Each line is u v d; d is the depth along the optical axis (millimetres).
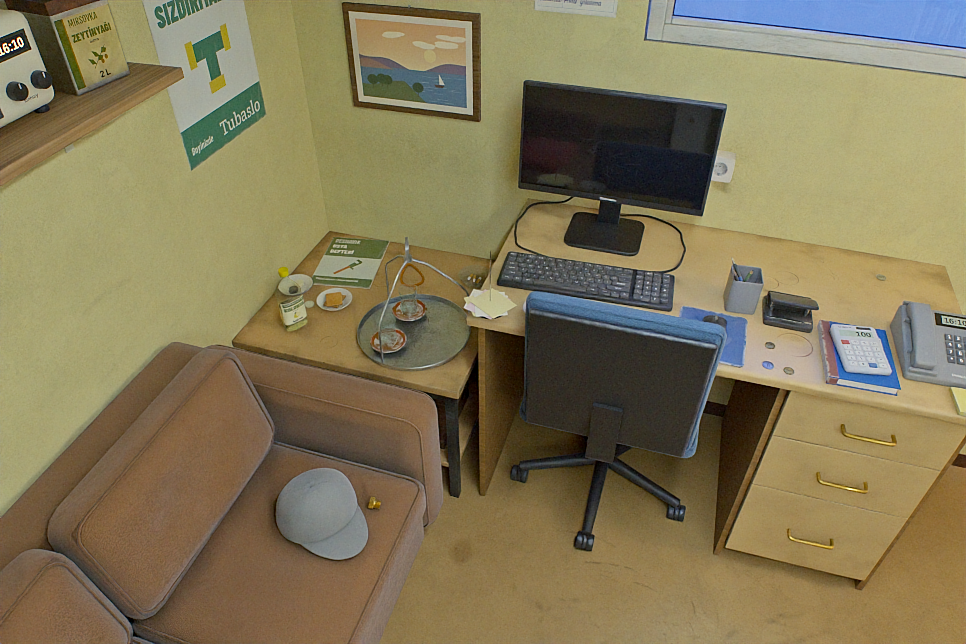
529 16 1744
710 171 1690
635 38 1700
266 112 1909
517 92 1883
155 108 1499
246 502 1603
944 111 1582
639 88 1775
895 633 1788
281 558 1503
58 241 1319
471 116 1954
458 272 2209
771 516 1781
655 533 2037
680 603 1866
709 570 1942
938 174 1675
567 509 2104
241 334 1977
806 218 1855
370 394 1655
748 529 1841
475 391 2271
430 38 1845
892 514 1647
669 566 1953
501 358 1966
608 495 2143
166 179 1579
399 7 1819
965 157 1630
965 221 1725
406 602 1871
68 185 1316
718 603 1864
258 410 1649
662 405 1543
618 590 1897
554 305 1470
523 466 2136
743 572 1935
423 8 1811
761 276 1616
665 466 2229
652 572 1939
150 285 1596
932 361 1443
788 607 1852
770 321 1610
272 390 1692
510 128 1958
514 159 2016
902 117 1620
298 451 1754
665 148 1691
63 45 1049
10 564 1146
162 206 1584
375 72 1957
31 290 1280
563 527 2055
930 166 1669
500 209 2140
